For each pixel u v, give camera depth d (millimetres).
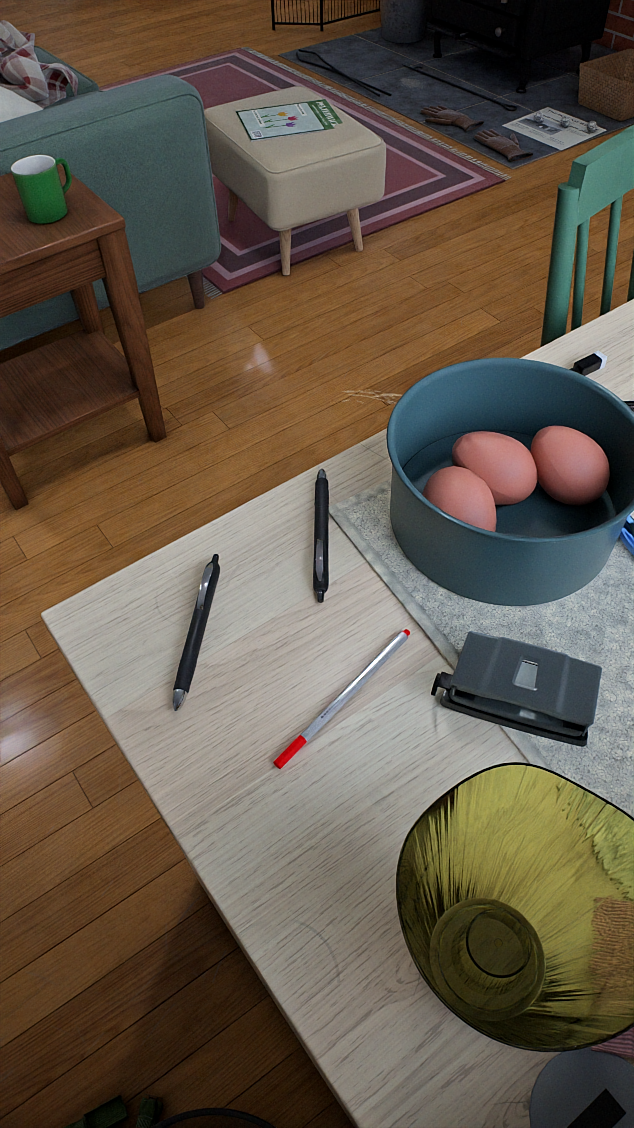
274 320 2139
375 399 1921
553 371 671
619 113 2891
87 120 1630
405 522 632
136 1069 1054
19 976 1131
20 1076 1049
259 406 1915
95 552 1639
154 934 1166
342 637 620
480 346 2045
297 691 590
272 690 592
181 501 1723
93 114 1636
